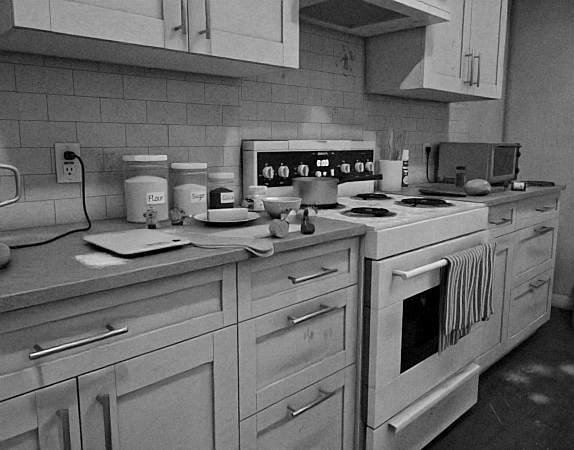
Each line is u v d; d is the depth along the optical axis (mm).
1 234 1239
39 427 842
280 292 1237
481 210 1868
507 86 3451
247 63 1434
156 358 993
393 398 1541
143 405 992
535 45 3288
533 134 3356
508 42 3396
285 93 1947
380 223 1455
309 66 2026
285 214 1380
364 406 1507
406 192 2279
